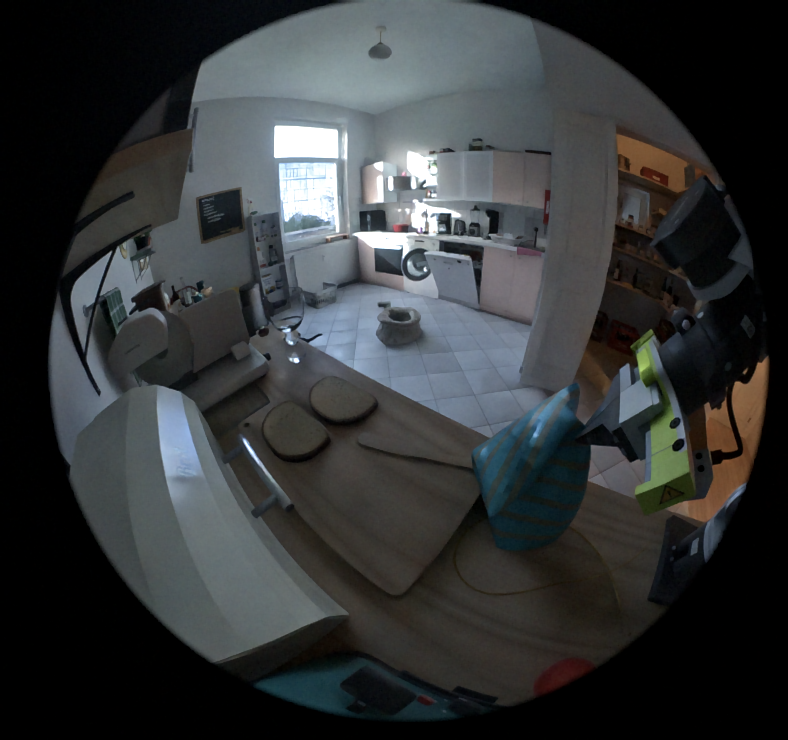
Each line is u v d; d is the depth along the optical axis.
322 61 1.044
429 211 3.393
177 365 0.371
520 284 2.553
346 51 0.943
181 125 0.076
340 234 3.673
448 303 3.299
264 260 2.637
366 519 0.233
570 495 0.180
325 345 2.382
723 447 0.741
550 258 1.297
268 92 1.356
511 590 0.161
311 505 0.241
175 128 0.072
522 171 2.040
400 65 1.330
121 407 0.142
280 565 0.124
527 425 0.207
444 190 2.747
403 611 0.153
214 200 1.810
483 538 0.222
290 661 0.078
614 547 0.164
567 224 1.135
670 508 0.672
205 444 0.204
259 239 2.388
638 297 2.045
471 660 0.095
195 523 0.099
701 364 0.064
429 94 2.105
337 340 2.462
